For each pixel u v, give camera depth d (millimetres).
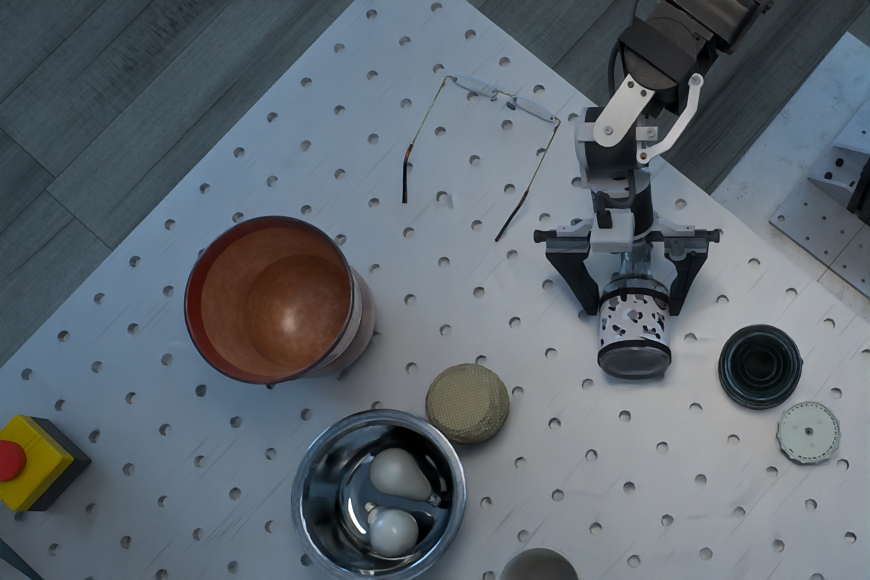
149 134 1970
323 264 1137
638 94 954
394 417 1073
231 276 1060
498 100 1206
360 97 1208
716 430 1132
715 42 972
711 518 1114
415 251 1173
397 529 1056
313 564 1109
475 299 1162
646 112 1023
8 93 1988
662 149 962
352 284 1012
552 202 1182
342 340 1026
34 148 1967
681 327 1154
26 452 1080
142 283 1169
